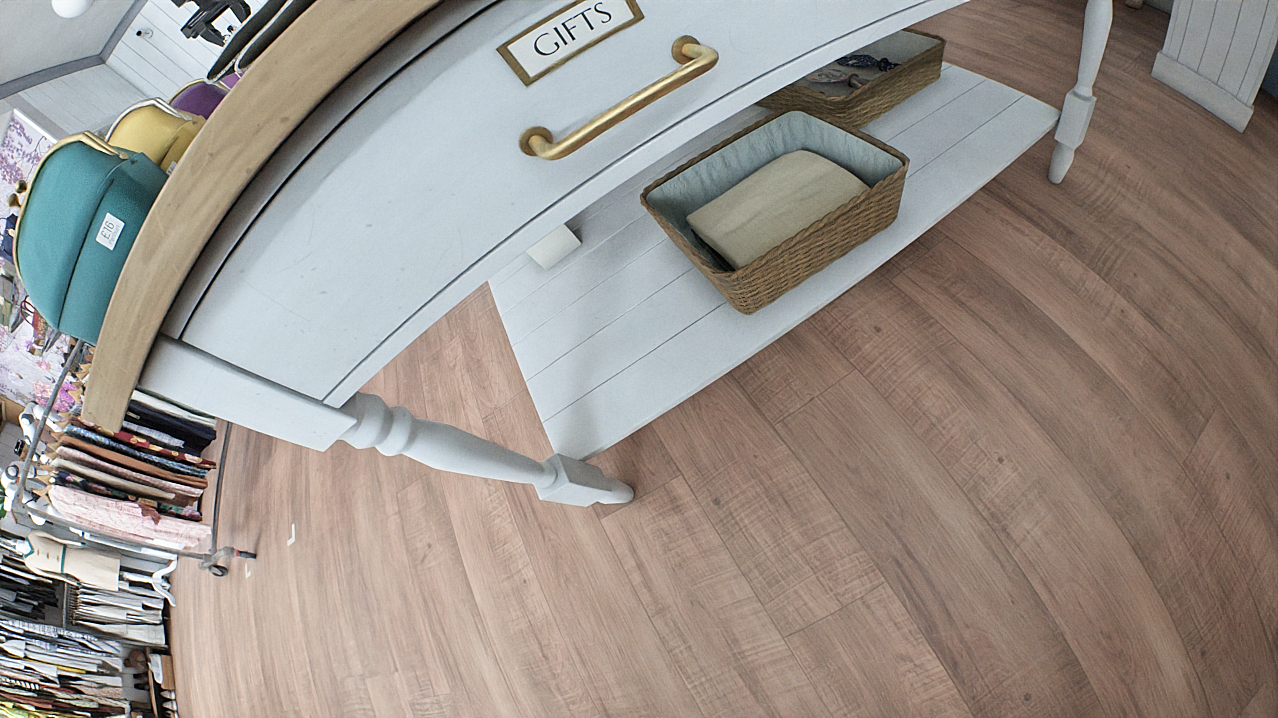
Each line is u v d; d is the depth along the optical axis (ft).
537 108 0.597
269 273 0.588
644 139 0.718
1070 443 1.398
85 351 5.082
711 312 2.134
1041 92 2.194
